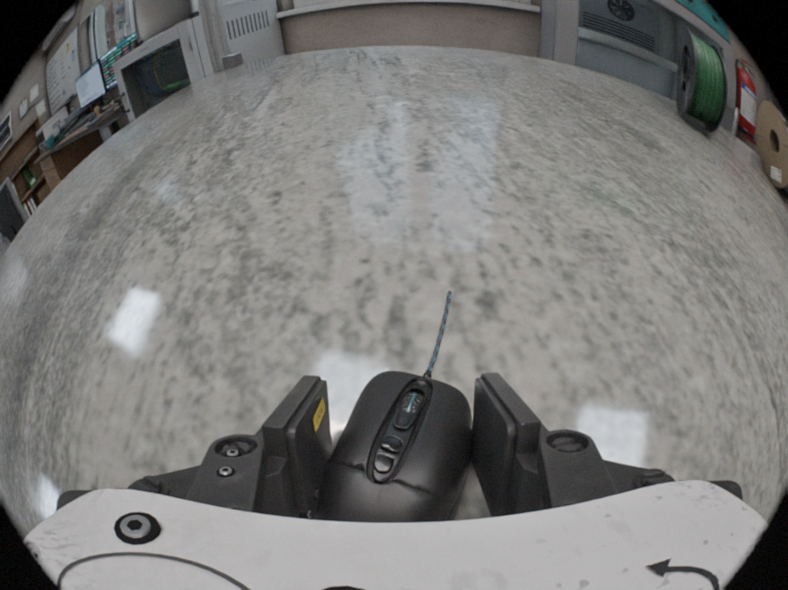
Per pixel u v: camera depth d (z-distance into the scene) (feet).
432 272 0.555
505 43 3.568
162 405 0.429
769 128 0.698
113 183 0.996
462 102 1.066
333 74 1.468
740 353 0.390
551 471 0.174
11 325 0.572
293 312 0.523
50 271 0.698
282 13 3.794
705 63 0.754
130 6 3.586
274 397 0.434
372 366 0.456
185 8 3.287
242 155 0.918
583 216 0.631
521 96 1.124
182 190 0.831
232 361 0.473
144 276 0.614
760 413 0.305
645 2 1.916
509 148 0.823
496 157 0.791
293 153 0.879
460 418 0.355
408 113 1.008
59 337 0.526
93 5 2.668
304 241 0.628
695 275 0.513
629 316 0.471
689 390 0.376
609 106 1.127
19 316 0.592
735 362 0.382
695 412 0.352
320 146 0.889
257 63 2.109
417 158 0.800
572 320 0.477
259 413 0.420
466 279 0.541
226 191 0.786
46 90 5.114
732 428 0.315
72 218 0.892
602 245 0.575
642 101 1.276
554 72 1.460
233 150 0.955
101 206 0.886
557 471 0.173
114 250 0.695
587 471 0.167
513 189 0.697
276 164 0.846
